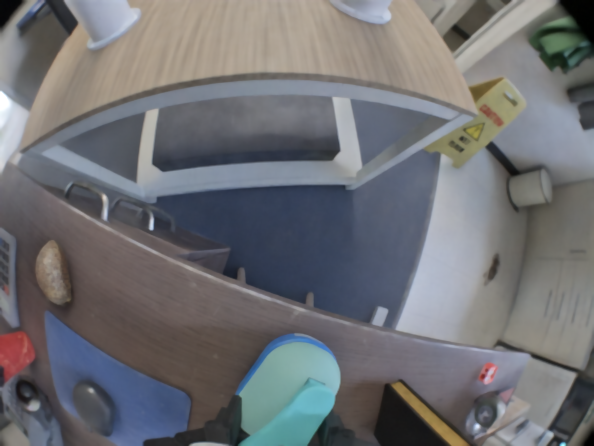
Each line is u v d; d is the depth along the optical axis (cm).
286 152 69.6
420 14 27.2
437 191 102.8
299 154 72.1
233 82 23.7
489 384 22.8
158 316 17.5
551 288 76.0
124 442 15.2
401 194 99.7
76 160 34.2
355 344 19.6
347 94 27.9
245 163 76.3
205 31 21.4
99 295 16.6
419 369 20.6
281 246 92.1
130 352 16.9
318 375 14.4
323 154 73.0
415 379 20.5
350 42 24.0
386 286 97.5
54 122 17.9
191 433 9.1
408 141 46.8
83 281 16.4
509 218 113.0
